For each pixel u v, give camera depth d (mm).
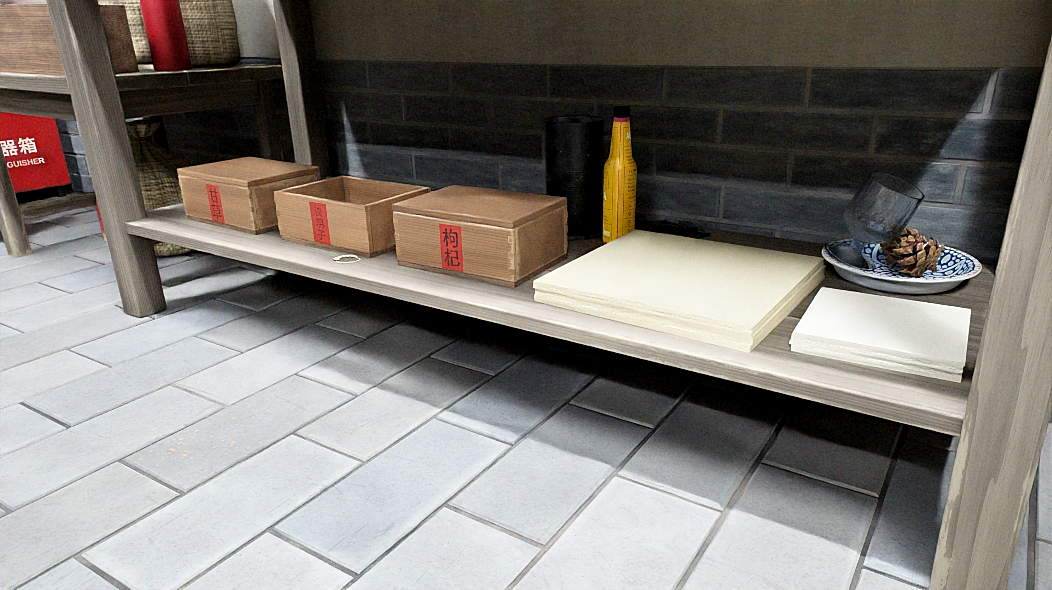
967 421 680
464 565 804
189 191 1413
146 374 1262
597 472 961
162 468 994
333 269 1140
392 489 936
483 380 1214
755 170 1284
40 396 1196
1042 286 615
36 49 1539
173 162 1887
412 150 1710
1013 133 1068
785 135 1238
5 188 1860
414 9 1580
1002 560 702
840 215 1229
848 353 802
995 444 673
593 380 1212
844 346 802
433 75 1608
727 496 911
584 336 905
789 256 1060
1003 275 627
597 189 1253
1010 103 1059
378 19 1644
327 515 890
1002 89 1059
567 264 1047
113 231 1442
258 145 2013
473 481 954
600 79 1392
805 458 984
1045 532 843
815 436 1034
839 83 1169
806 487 924
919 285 972
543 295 982
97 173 1405
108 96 1369
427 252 1108
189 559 826
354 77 1739
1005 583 708
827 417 1082
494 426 1074
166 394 1192
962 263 1035
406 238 1122
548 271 1111
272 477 967
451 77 1585
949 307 883
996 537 698
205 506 914
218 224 1392
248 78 1769
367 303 1555
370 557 819
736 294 921
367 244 1179
